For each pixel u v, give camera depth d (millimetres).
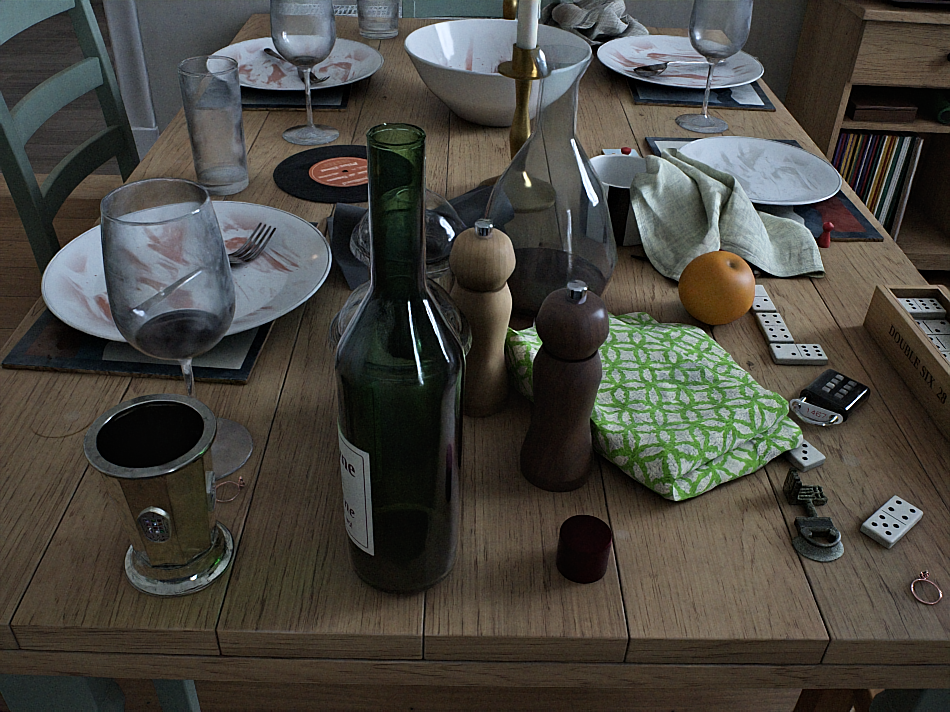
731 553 611
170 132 1185
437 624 554
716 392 703
